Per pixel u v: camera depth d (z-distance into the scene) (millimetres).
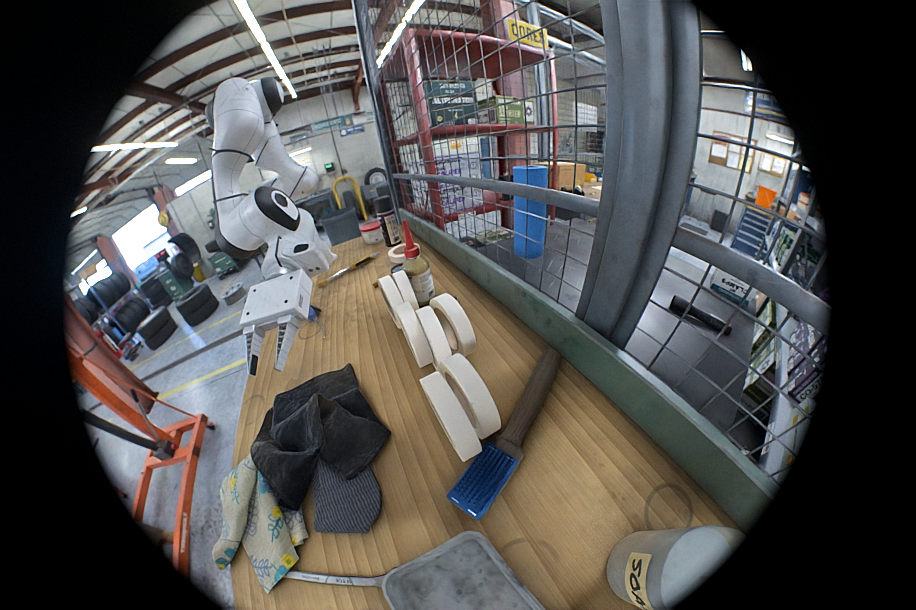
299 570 126
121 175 2546
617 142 186
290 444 251
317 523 170
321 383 355
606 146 201
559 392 298
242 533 142
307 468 218
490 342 402
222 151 267
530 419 255
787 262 348
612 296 265
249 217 297
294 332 294
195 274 4113
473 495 178
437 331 300
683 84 91
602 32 2567
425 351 321
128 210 3810
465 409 287
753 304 310
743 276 113
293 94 5205
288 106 6133
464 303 505
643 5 63
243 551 126
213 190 296
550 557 134
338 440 261
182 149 3344
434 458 251
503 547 154
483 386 220
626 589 66
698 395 224
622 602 69
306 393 341
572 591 98
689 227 2745
